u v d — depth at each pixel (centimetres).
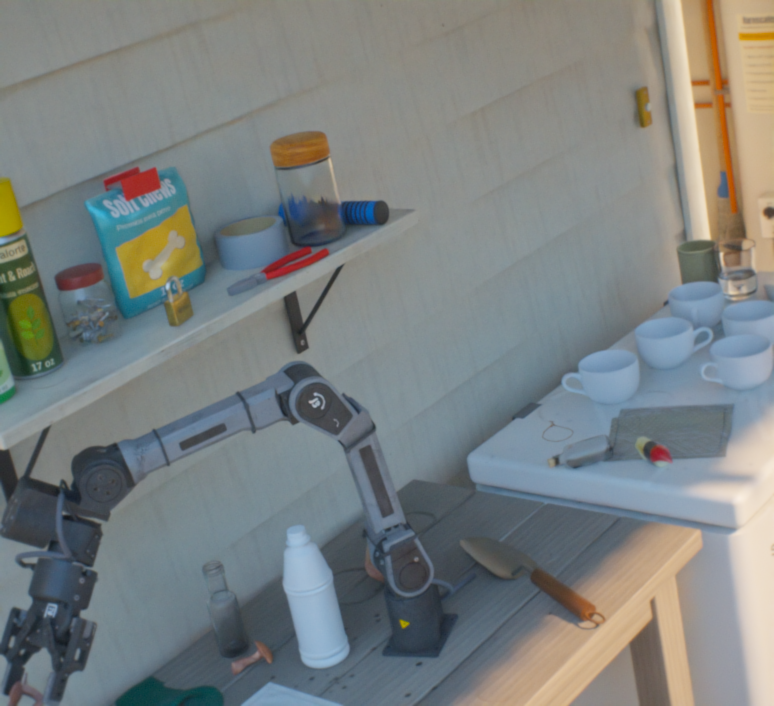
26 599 196.5
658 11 304.9
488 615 205.7
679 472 227.5
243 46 218.6
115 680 209.0
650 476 228.1
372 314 245.0
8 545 193.1
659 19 305.4
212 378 219.0
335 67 233.2
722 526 222.7
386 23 242.0
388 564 193.5
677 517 224.9
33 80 191.3
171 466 213.4
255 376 225.5
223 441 220.8
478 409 269.9
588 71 289.3
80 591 177.9
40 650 198.3
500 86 266.7
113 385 178.2
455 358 263.1
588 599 204.5
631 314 307.7
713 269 292.2
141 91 204.5
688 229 320.7
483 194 265.1
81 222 198.5
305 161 206.4
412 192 250.6
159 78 206.8
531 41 273.5
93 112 198.5
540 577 206.0
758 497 221.0
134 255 195.0
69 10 194.1
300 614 198.4
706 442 234.8
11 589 194.7
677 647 219.5
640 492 227.3
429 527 233.7
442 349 260.3
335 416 185.1
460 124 259.9
